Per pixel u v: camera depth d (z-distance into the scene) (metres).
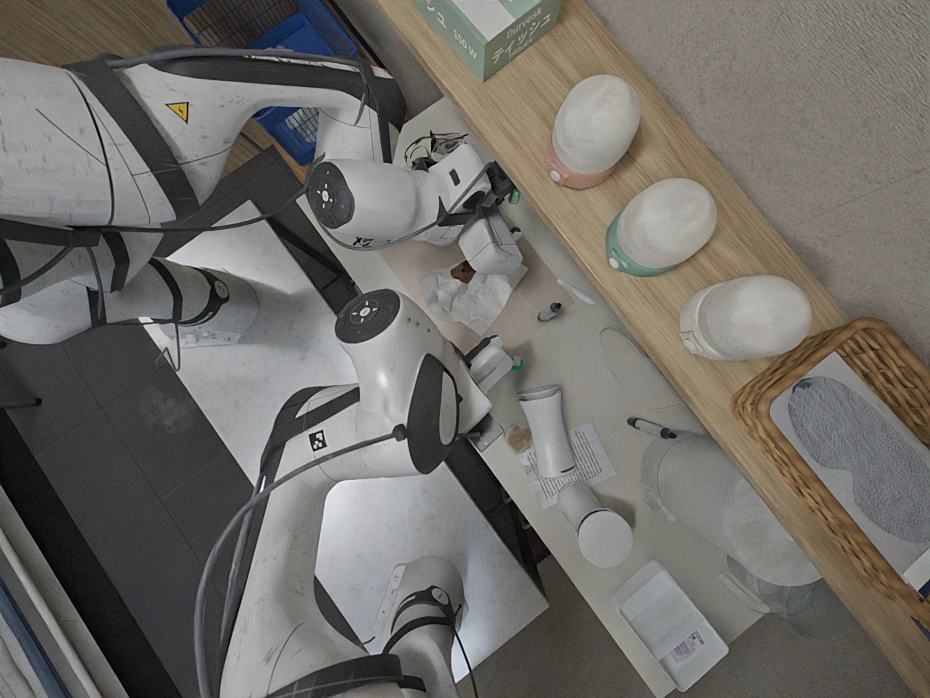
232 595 0.282
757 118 0.357
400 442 0.311
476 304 0.819
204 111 0.300
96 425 1.647
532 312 0.826
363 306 0.346
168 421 1.647
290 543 0.298
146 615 1.576
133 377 1.665
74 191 0.256
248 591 0.267
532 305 0.827
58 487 1.624
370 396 0.322
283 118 1.058
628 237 0.353
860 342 0.368
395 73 1.194
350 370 0.852
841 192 0.336
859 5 0.256
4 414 1.640
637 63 0.430
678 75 0.397
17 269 0.394
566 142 0.355
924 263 0.317
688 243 0.323
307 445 0.334
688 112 0.415
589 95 0.326
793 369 0.340
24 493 1.524
